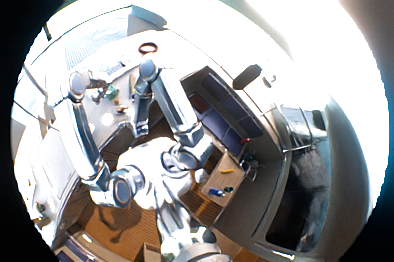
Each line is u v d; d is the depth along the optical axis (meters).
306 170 0.986
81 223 0.587
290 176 1.199
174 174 0.481
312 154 1.027
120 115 0.696
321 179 0.670
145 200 0.404
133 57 0.805
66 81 0.090
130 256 0.766
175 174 0.484
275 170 1.576
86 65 0.576
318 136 1.033
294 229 0.551
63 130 0.114
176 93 0.303
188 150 0.341
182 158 0.374
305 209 0.627
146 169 0.436
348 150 0.274
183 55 1.140
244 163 1.786
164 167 0.461
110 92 0.612
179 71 1.040
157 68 0.257
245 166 1.736
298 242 0.370
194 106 1.536
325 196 0.483
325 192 0.514
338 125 0.520
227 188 1.120
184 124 0.323
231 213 1.582
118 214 1.051
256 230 0.969
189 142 0.339
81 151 0.149
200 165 0.350
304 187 0.853
